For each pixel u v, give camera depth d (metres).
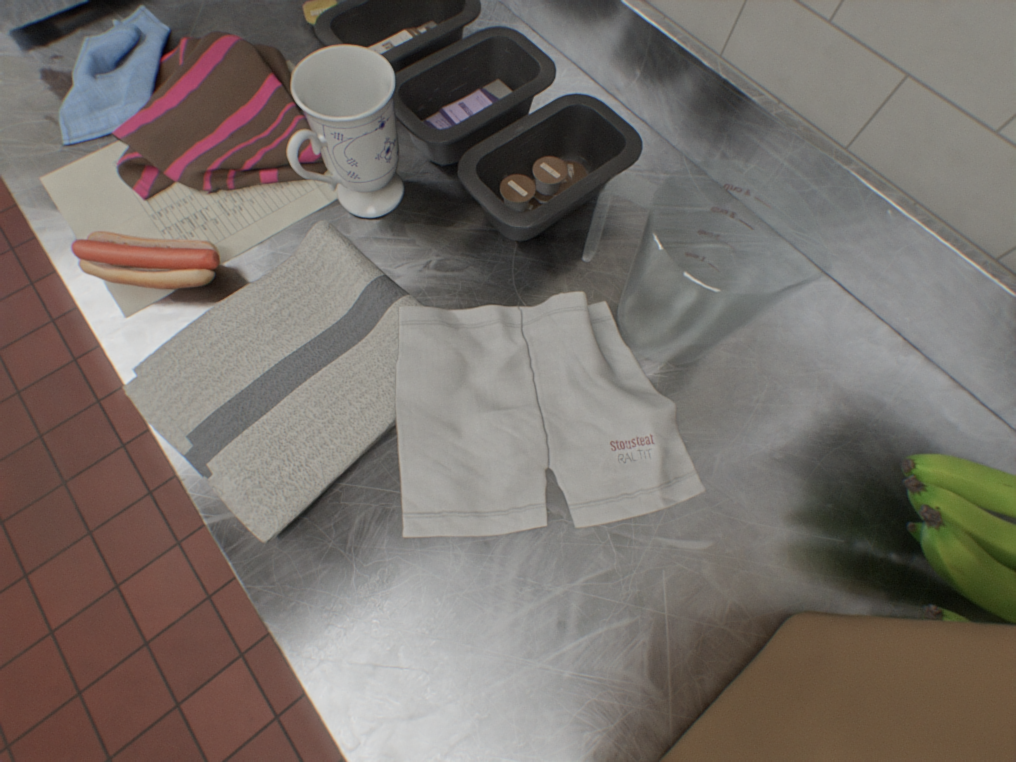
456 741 0.377
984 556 0.362
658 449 0.448
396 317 0.480
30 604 1.212
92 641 1.187
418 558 0.424
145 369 0.462
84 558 1.252
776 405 0.481
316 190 0.561
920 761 0.222
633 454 0.455
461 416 0.466
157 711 1.139
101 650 1.180
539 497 0.438
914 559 0.433
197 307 0.505
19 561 1.246
